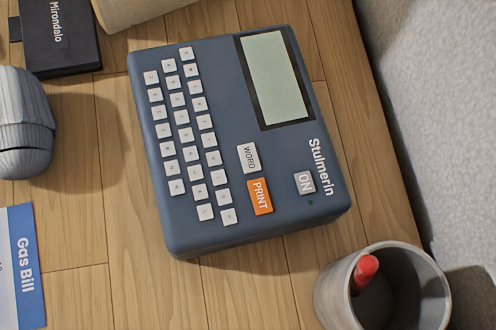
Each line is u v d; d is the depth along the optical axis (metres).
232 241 0.331
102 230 0.371
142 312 0.354
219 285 0.365
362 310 0.361
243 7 0.449
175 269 0.366
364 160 0.409
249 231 0.326
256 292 0.366
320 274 0.365
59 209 0.373
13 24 0.403
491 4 0.282
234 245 0.356
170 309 0.357
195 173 0.332
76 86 0.408
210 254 0.372
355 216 0.393
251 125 0.350
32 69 0.391
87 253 0.364
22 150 0.344
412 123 0.399
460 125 0.331
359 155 0.411
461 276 0.358
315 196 0.336
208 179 0.333
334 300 0.302
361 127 0.419
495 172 0.301
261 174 0.338
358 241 0.386
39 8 0.410
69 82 0.409
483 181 0.314
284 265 0.375
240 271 0.370
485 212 0.317
